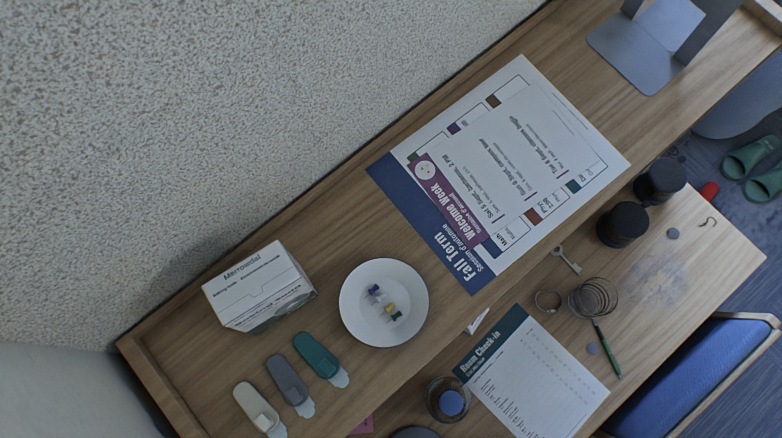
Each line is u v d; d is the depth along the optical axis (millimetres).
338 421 648
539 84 773
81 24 311
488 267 699
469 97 767
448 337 675
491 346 1257
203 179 523
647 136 751
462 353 1253
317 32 469
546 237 711
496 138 748
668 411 1173
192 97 423
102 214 457
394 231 713
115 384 630
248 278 572
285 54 463
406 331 660
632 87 772
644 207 1265
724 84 773
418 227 714
